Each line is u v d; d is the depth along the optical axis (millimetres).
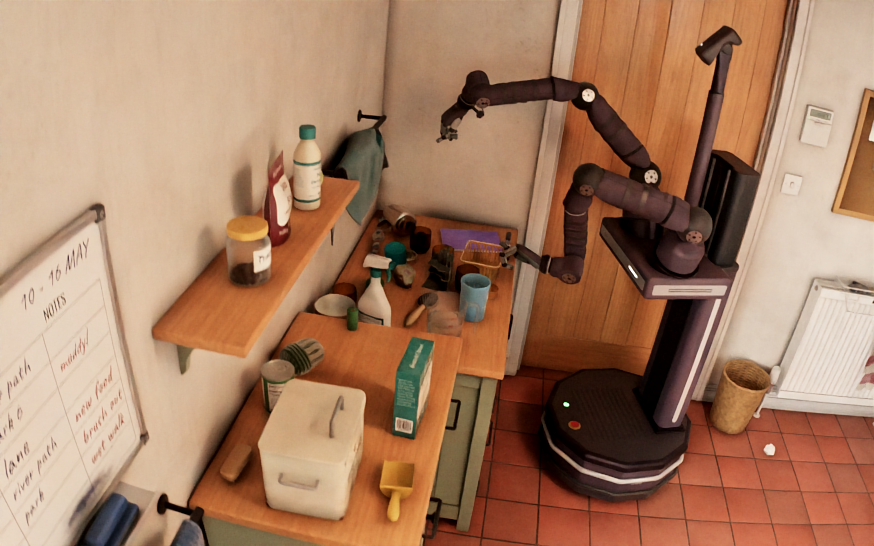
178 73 956
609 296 2893
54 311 716
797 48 2163
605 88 2465
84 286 778
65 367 750
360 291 2181
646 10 2294
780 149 2358
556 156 2561
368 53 2180
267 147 1408
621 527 2284
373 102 2388
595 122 2153
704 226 1827
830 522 2260
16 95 595
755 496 2421
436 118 2564
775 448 2686
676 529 2273
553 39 2345
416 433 1438
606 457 2274
